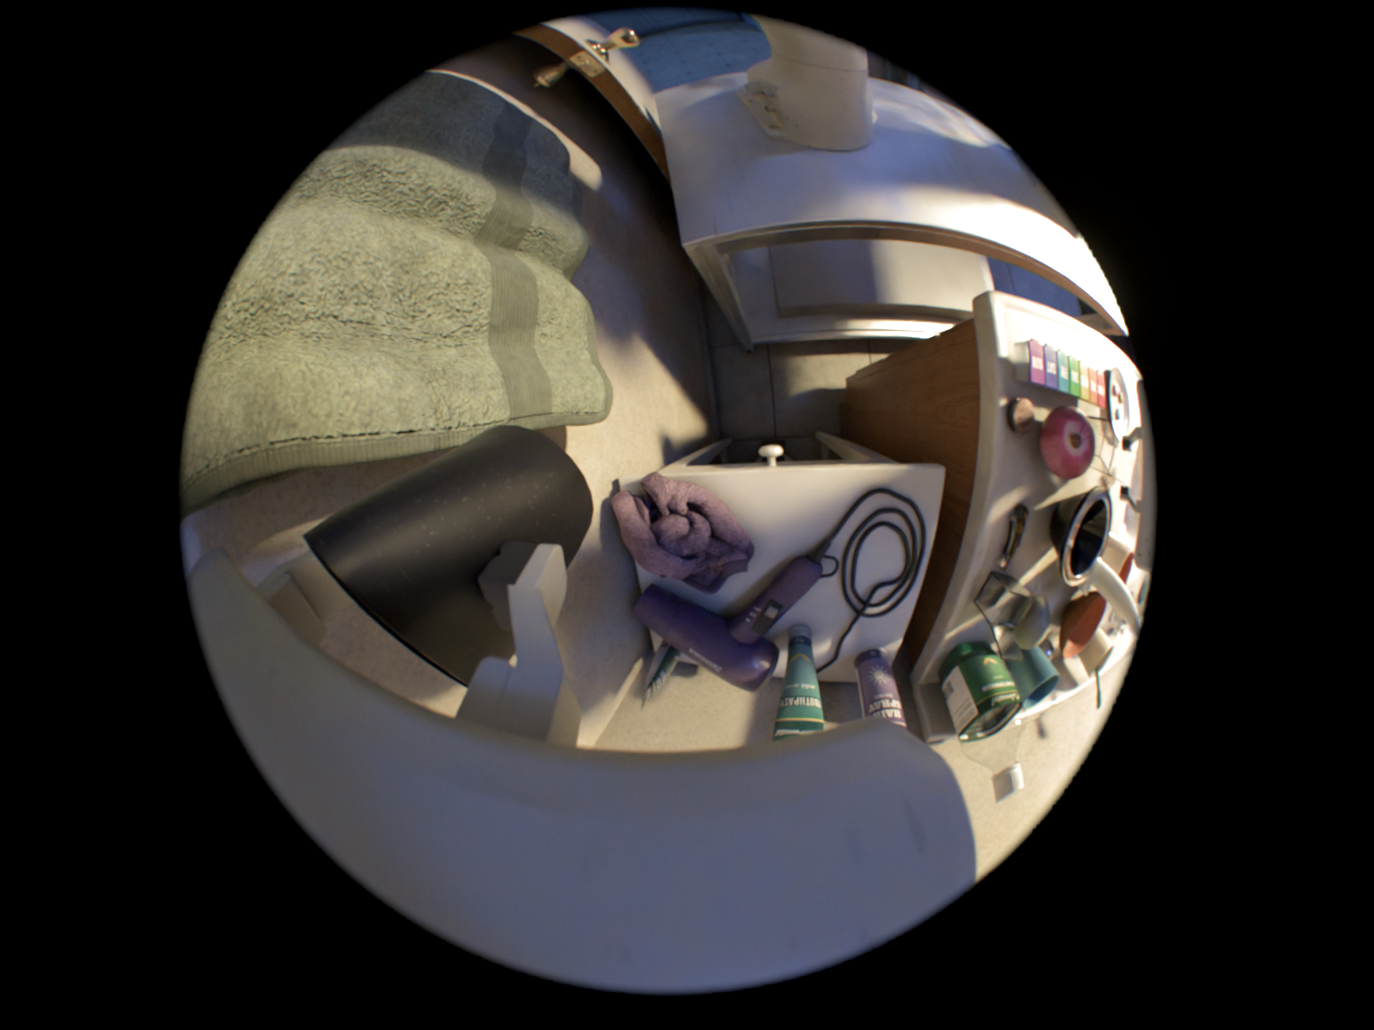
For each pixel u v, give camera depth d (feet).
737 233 0.792
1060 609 0.419
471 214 0.289
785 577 0.961
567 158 0.472
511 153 0.293
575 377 0.626
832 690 1.101
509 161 0.309
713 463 3.273
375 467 0.399
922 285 1.441
